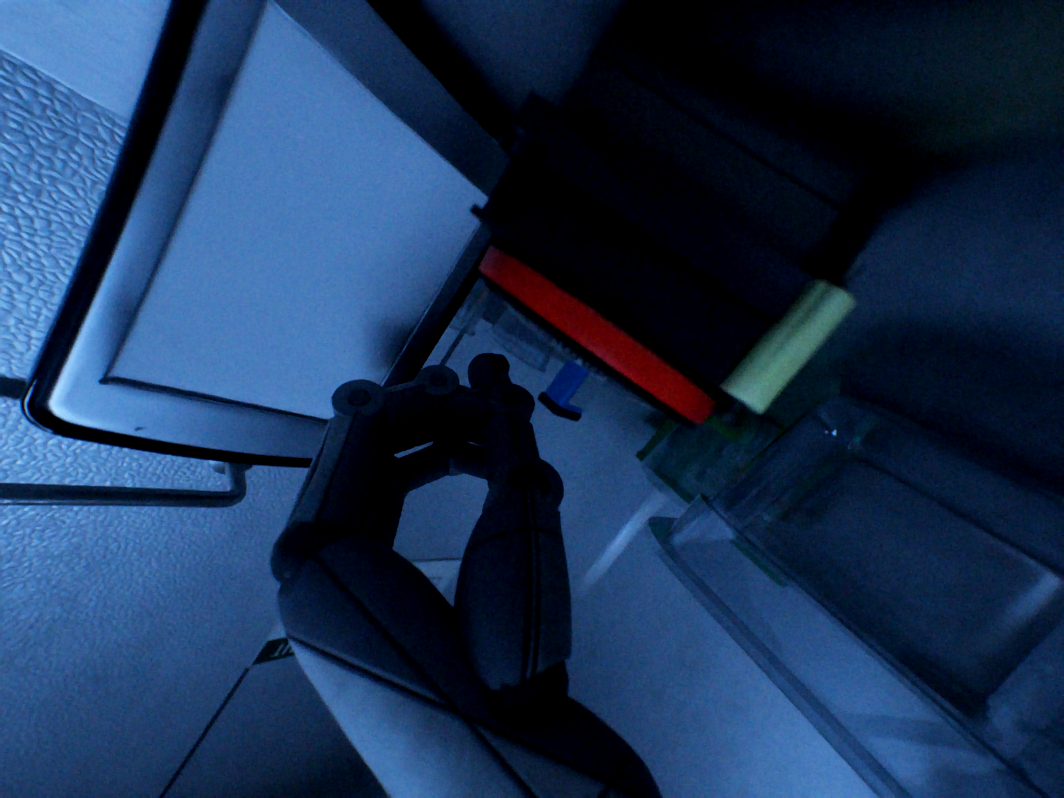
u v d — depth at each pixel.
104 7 0.231
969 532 0.263
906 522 0.280
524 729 0.085
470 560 0.103
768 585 1.005
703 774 0.998
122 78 0.246
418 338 0.161
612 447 0.908
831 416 0.236
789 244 0.072
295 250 0.122
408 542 0.694
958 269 0.066
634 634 1.174
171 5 0.092
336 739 0.964
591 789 0.080
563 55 0.081
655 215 0.071
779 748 0.925
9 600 0.404
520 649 0.088
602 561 1.288
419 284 0.150
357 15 0.101
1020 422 0.102
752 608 1.014
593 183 0.072
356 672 0.086
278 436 0.151
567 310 0.074
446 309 0.161
